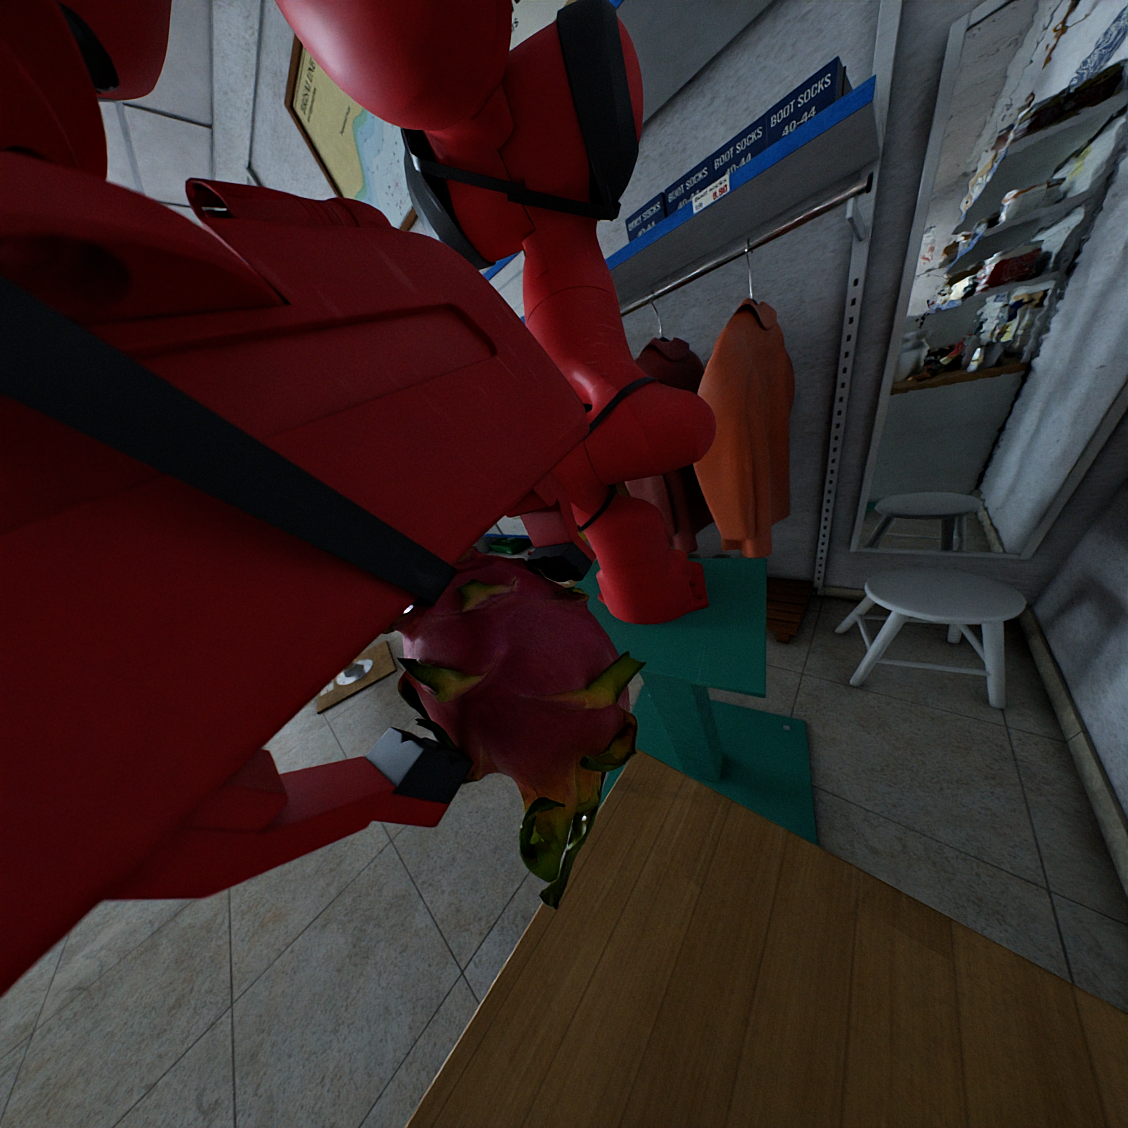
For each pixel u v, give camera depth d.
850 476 1.125
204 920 0.983
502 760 0.084
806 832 0.785
